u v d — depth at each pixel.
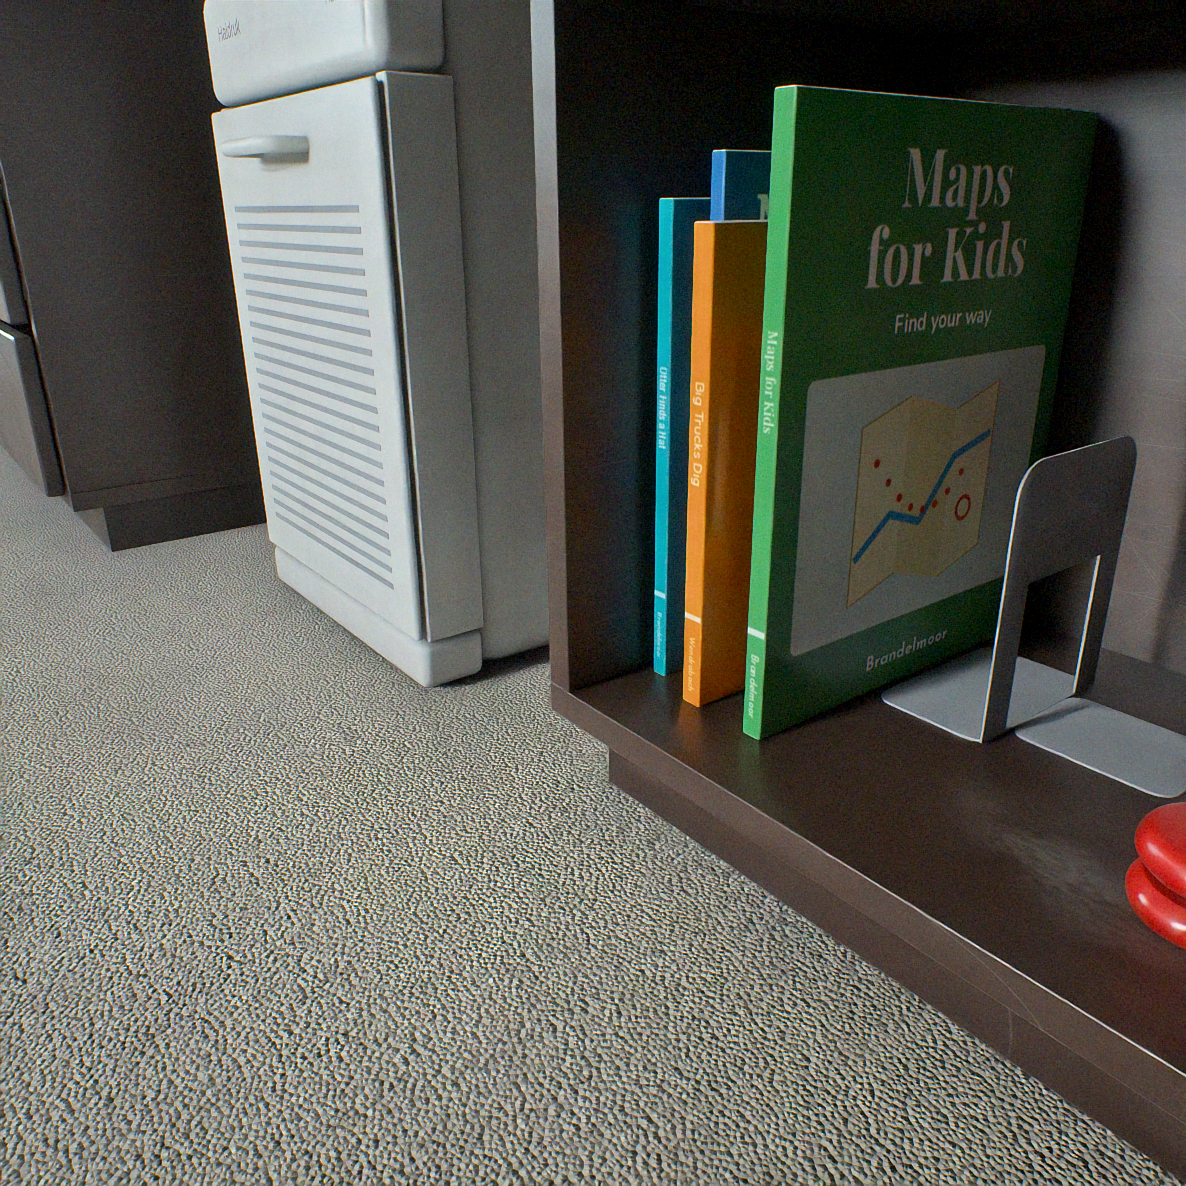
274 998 0.424
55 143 0.839
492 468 0.661
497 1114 0.369
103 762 0.606
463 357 0.623
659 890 0.488
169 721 0.653
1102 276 0.540
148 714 0.662
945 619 0.562
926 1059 0.391
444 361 0.616
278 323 0.733
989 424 0.532
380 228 0.571
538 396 0.666
